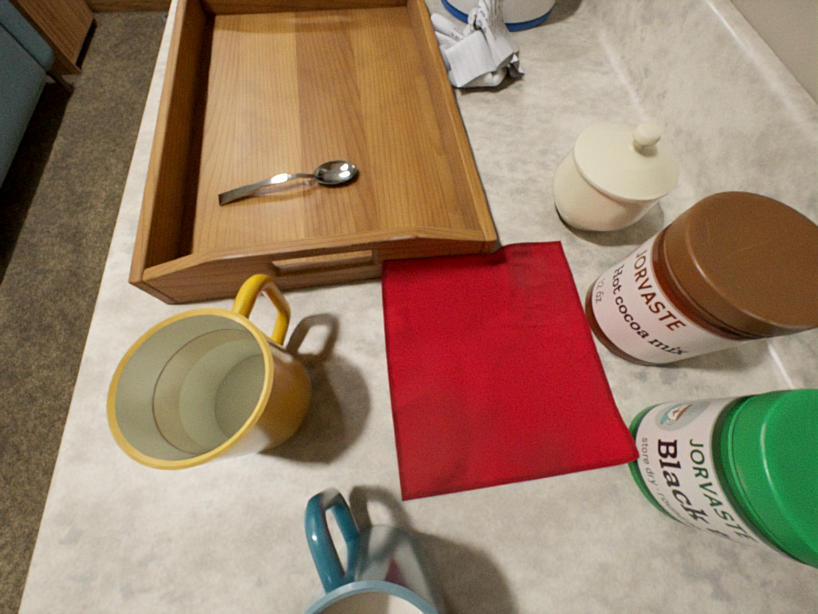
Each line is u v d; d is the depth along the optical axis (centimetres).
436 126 35.1
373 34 40.8
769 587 21.6
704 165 31.8
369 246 23.7
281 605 20.3
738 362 27.3
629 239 31.6
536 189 33.5
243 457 23.3
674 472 19.9
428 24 36.0
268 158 32.6
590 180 25.5
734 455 16.4
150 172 27.0
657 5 35.0
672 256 19.4
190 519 21.8
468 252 27.0
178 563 20.9
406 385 25.5
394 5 42.9
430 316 27.7
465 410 24.9
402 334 27.1
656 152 25.5
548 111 38.0
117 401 15.7
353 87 37.0
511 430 24.5
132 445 14.9
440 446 24.0
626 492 23.4
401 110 35.9
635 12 37.8
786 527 14.5
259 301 27.8
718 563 22.0
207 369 22.5
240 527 21.8
